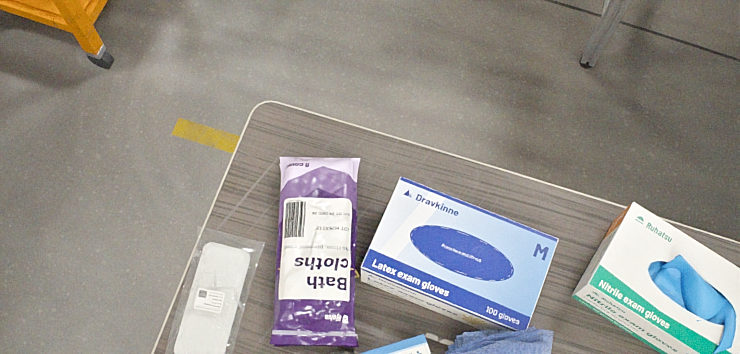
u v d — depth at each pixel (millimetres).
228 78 1891
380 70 1903
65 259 1713
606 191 1790
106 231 1740
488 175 1007
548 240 899
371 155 1015
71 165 1800
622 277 880
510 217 985
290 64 1907
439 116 1858
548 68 1912
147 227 1745
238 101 1867
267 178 1002
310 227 921
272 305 939
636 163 1818
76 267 1707
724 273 882
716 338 852
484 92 1884
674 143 1840
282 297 889
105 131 1834
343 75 1897
